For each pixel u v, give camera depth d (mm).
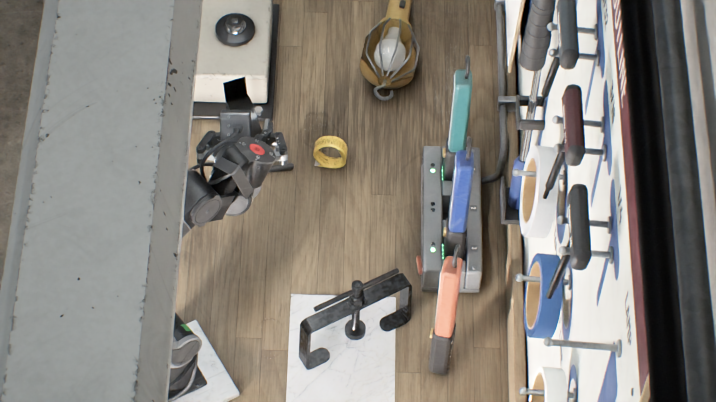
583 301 2070
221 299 3039
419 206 3152
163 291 1387
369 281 2878
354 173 3188
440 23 3381
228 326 3011
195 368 2884
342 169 3192
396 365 2976
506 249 3076
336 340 2998
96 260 1379
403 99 3280
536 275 2250
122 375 1324
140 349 1338
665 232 1376
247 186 2632
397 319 3016
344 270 3076
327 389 2947
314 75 3307
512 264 2982
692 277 1426
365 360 2979
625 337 1757
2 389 1316
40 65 1505
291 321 3017
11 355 1331
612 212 1870
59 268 1374
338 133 3235
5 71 4470
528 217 2325
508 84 3190
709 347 1392
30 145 1454
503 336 3010
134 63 1486
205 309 3028
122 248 1386
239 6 3286
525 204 2339
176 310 3026
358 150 3215
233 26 3222
